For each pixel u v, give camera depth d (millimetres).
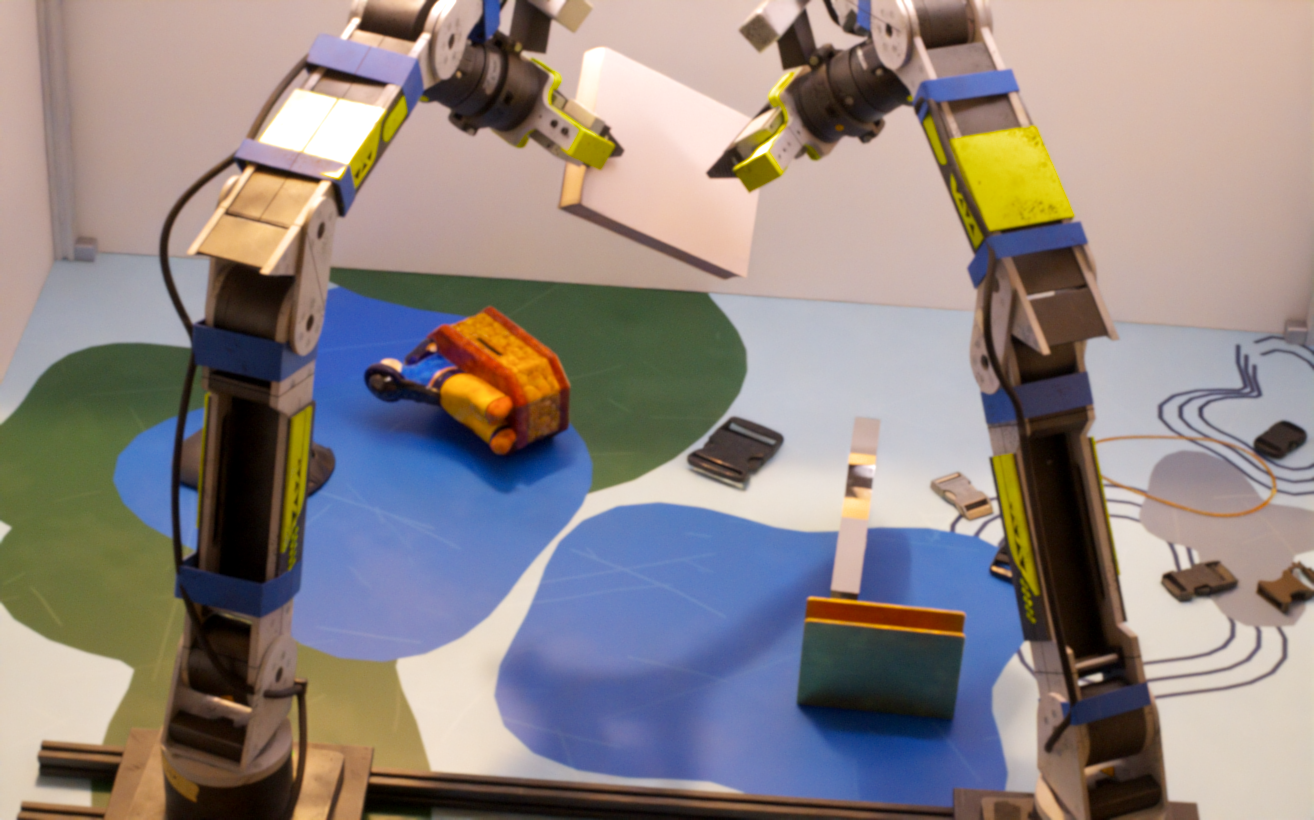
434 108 2597
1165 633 2292
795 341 2631
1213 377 2617
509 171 2631
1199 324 2687
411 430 2479
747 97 2575
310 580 2295
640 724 2167
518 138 2079
